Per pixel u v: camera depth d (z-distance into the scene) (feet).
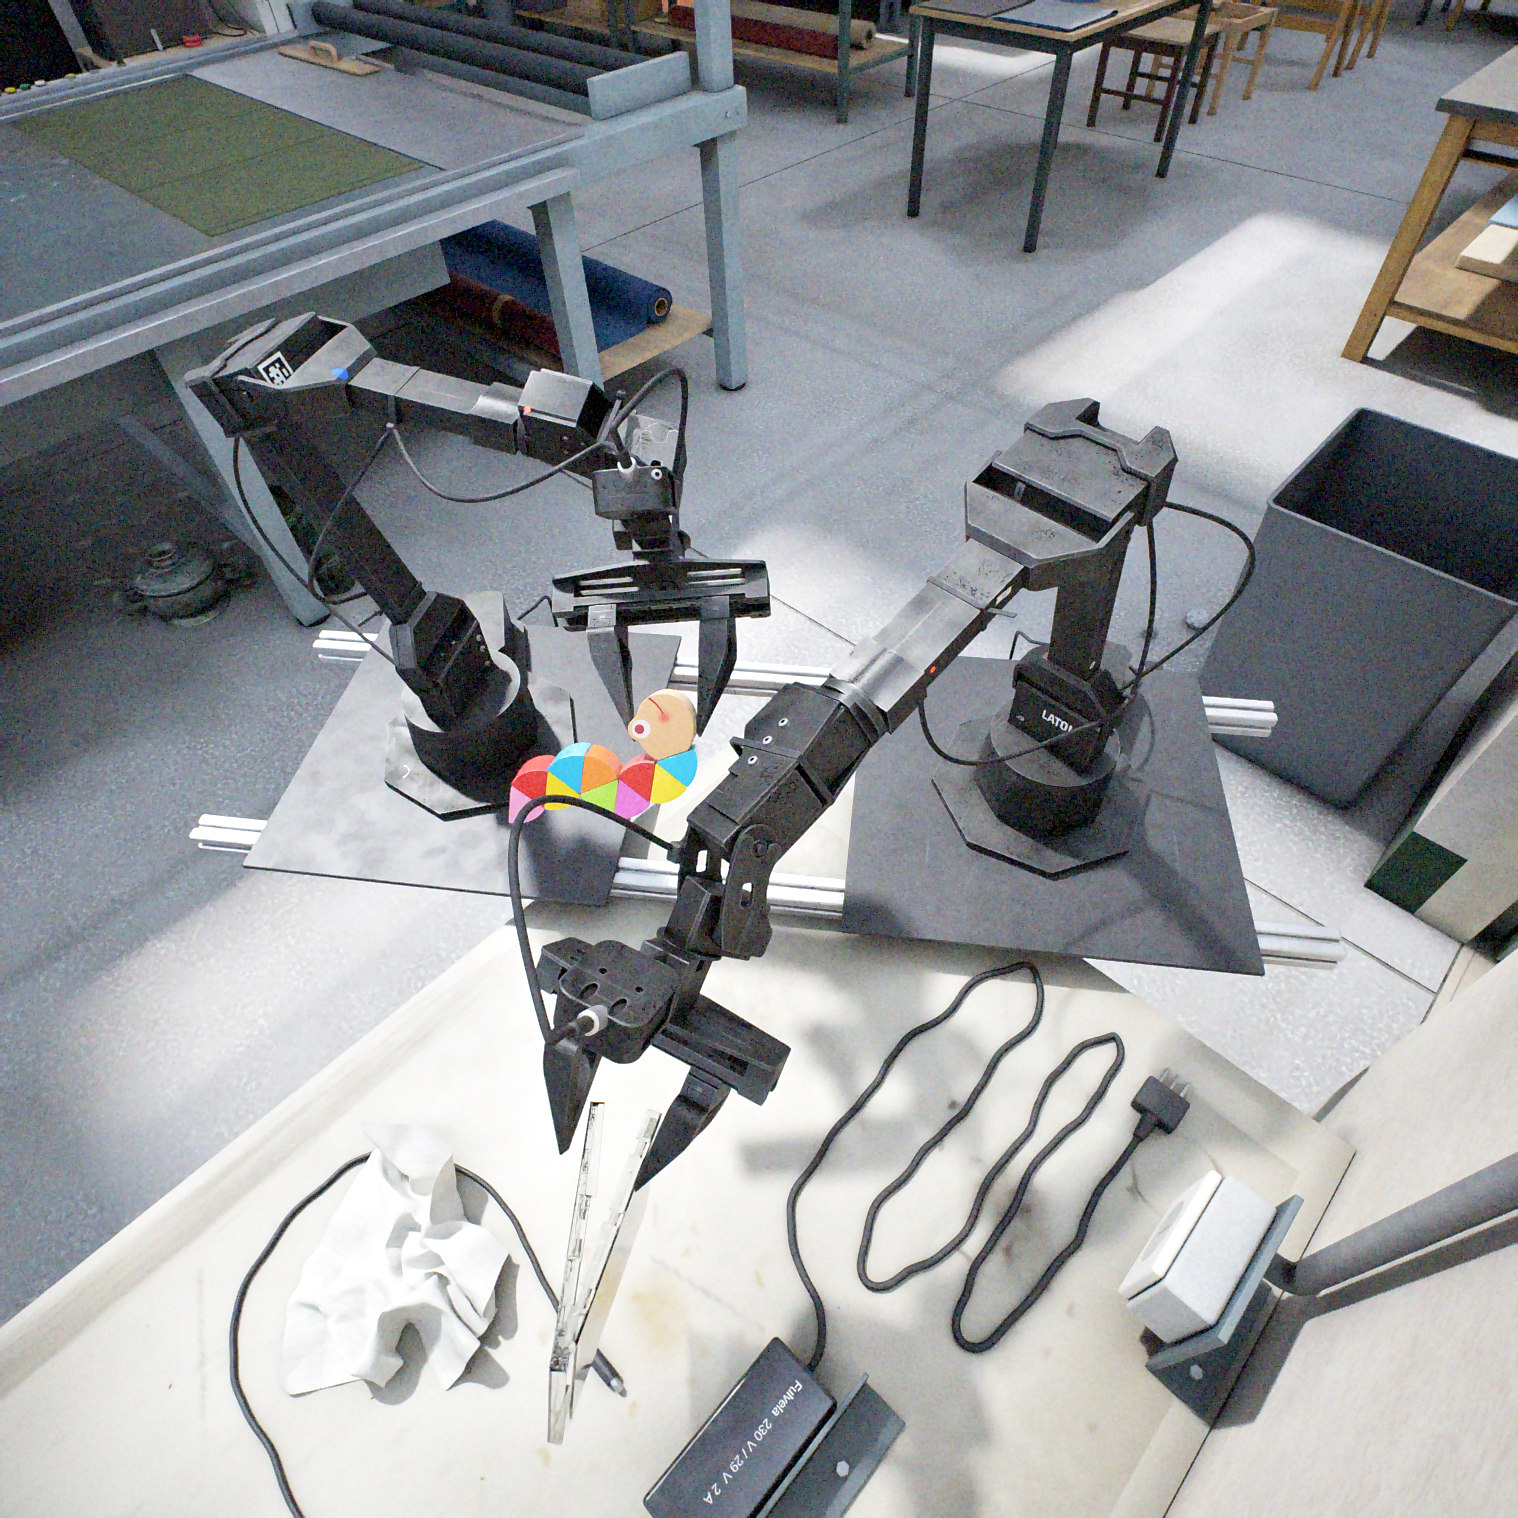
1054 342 11.084
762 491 9.251
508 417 2.158
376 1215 2.379
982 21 11.296
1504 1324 1.271
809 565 8.469
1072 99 17.270
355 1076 2.647
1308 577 5.633
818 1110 2.546
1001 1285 2.256
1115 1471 2.012
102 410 6.644
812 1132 2.508
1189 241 12.900
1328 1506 1.380
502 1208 2.394
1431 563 6.433
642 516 1.870
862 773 3.160
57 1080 5.521
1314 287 11.868
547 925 2.950
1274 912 6.010
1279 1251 2.282
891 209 13.957
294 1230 2.384
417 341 11.621
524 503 9.247
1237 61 16.793
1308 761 6.454
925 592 1.813
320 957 6.013
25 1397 2.157
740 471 9.493
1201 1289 1.851
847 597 8.164
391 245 6.646
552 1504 2.006
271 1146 2.525
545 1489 2.024
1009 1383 2.125
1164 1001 5.639
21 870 6.531
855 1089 2.581
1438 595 5.150
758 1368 2.057
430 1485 2.033
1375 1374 1.523
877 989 2.773
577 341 8.603
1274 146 15.341
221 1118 5.348
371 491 9.477
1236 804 6.580
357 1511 2.006
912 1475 2.021
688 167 15.435
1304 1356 1.850
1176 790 3.071
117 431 10.446
